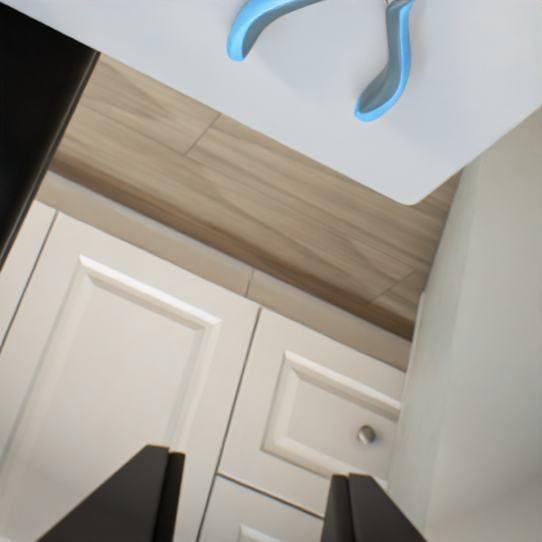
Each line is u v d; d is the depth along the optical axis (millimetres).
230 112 623
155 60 604
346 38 560
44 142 692
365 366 2104
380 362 2122
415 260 2074
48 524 1729
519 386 1372
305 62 580
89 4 583
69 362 1861
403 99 585
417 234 2012
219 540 1832
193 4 566
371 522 130
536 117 1615
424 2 531
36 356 1841
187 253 2162
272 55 581
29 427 1789
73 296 1925
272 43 575
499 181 1546
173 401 1908
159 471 135
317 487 1950
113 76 1868
